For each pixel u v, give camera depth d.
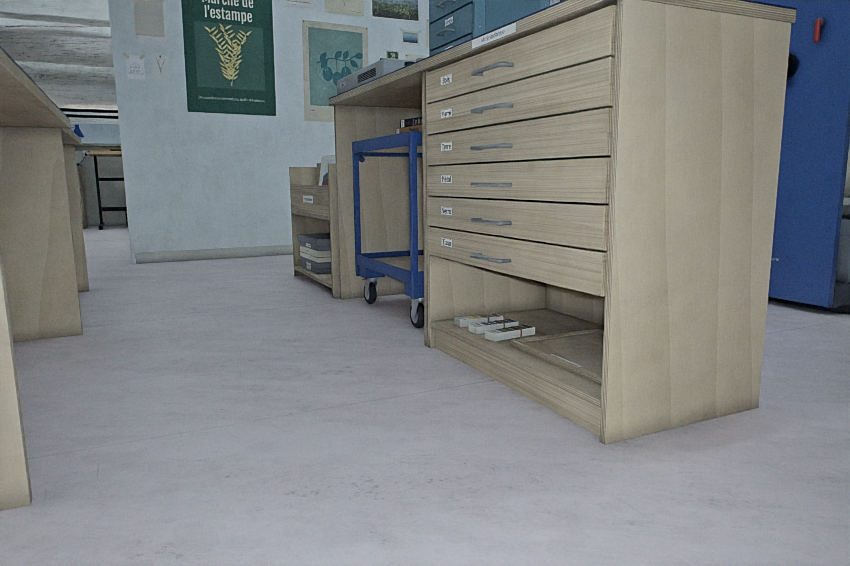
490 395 1.575
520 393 1.585
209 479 1.145
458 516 1.012
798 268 2.515
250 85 4.312
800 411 1.449
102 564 0.893
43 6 4.719
